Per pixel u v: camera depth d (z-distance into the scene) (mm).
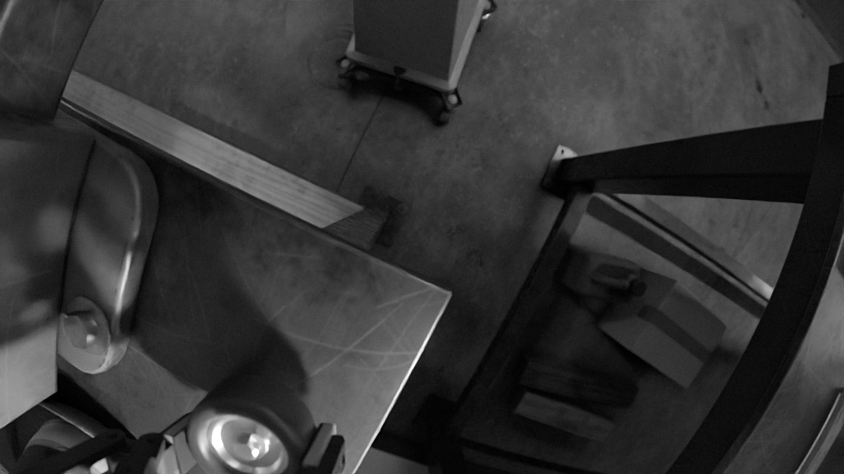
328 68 998
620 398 1110
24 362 112
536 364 1072
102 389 166
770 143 343
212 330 165
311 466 117
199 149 830
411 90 1019
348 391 172
